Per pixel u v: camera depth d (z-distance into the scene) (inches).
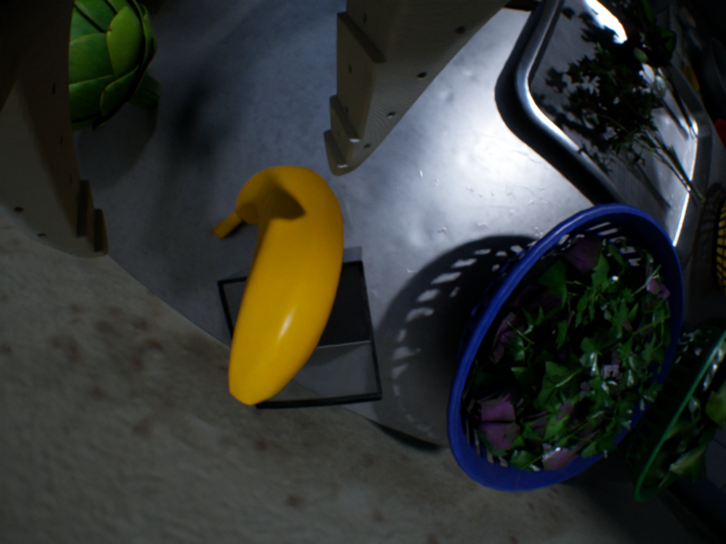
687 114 6.94
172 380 6.52
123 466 3.37
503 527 6.49
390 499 6.56
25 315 3.95
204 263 8.12
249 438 6.41
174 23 6.85
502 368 6.23
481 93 7.60
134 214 7.82
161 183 7.73
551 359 5.54
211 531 3.34
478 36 7.30
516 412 5.84
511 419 5.77
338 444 8.06
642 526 6.75
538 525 6.83
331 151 2.46
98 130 7.30
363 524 5.30
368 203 8.01
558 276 5.31
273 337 3.04
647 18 5.26
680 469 5.46
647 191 8.08
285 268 3.41
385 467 7.93
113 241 7.92
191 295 8.25
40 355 3.66
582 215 5.03
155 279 8.15
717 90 15.91
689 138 7.73
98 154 7.44
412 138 7.78
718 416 4.78
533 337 5.98
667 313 5.27
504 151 7.87
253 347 3.01
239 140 7.65
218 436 5.84
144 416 4.85
